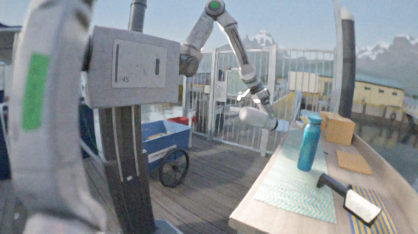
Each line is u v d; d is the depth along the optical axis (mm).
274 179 521
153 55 479
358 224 240
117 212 641
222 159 2518
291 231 283
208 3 550
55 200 72
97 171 1743
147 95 494
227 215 1299
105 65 366
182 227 1125
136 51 429
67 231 68
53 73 79
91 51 323
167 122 2153
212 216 1283
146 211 769
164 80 534
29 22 63
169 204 1399
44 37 72
